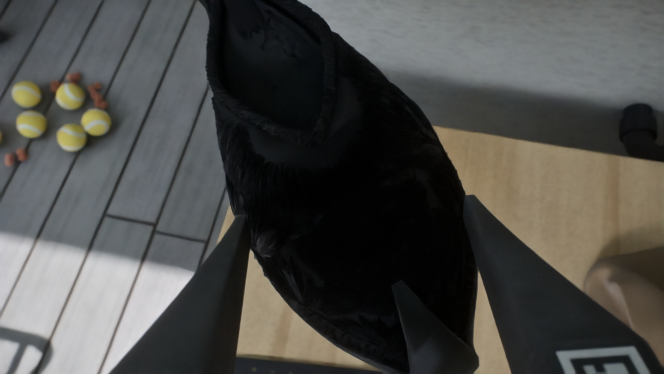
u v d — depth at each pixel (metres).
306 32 0.240
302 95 0.241
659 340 0.345
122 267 1.331
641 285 0.364
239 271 0.180
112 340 1.265
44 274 1.328
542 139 0.610
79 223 1.383
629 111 0.531
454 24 0.490
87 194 1.417
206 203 1.397
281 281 0.206
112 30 1.648
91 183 1.430
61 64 1.598
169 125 1.500
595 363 0.125
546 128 0.592
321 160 0.188
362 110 0.194
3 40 1.641
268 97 0.241
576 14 0.453
